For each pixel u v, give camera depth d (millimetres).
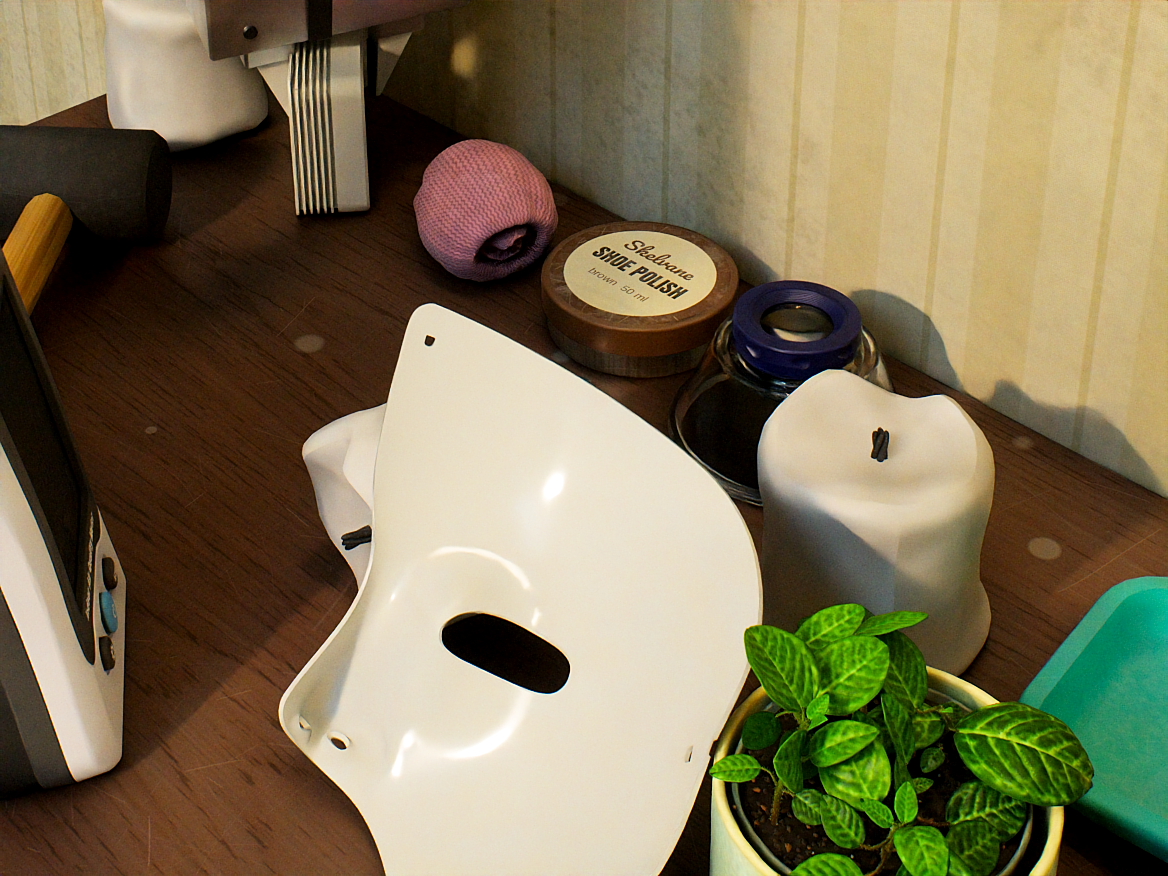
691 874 540
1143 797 557
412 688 559
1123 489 682
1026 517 670
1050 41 658
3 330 557
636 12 803
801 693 472
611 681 542
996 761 478
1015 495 680
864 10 713
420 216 805
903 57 707
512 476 583
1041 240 687
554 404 583
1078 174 667
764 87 763
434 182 803
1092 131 657
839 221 756
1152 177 645
